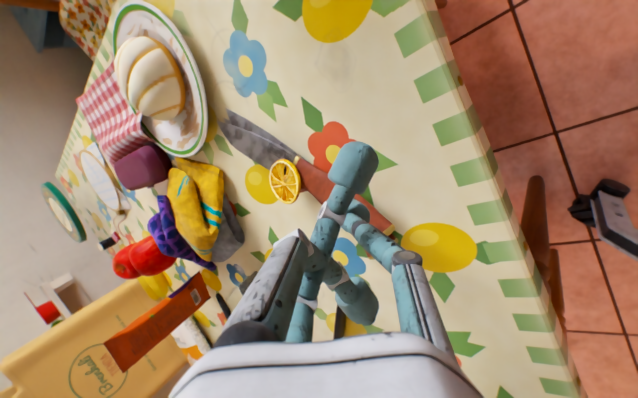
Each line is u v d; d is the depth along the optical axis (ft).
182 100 1.254
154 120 1.493
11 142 4.238
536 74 2.518
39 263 4.152
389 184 0.937
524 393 0.991
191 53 1.112
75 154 2.524
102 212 2.810
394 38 0.748
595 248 2.821
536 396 0.970
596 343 3.186
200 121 1.258
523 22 2.421
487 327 0.961
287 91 1.004
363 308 0.603
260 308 0.239
